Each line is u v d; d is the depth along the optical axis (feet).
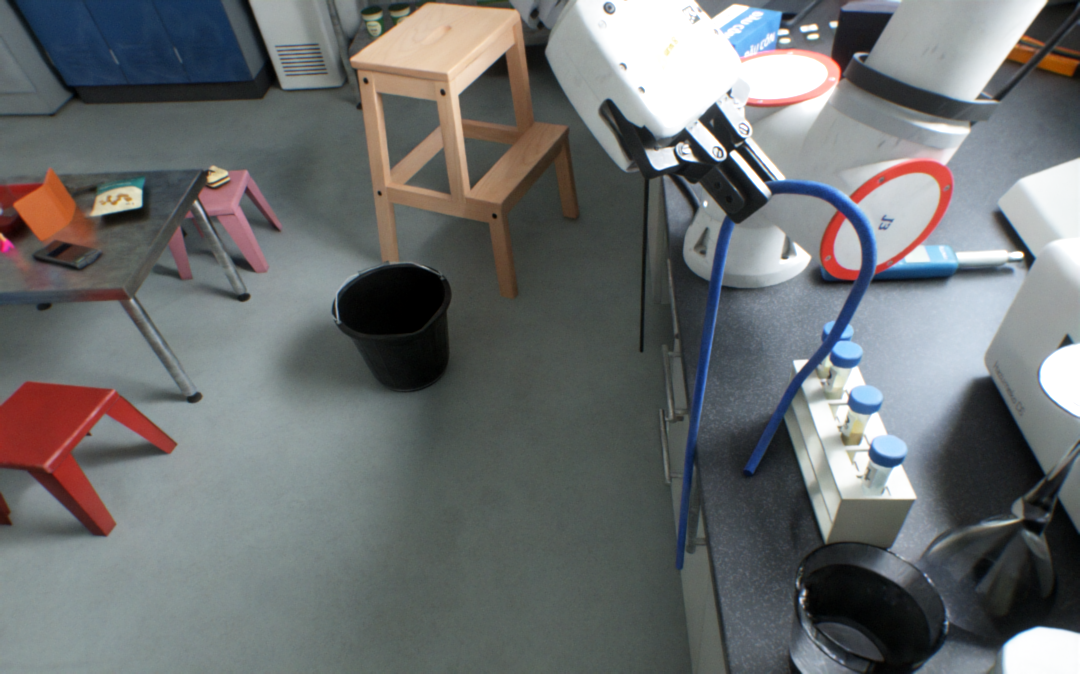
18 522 6.324
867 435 1.990
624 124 1.517
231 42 11.261
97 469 6.640
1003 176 3.108
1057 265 2.011
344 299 6.652
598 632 4.995
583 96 1.532
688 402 2.461
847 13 3.670
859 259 2.253
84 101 12.320
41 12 11.284
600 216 8.590
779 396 2.422
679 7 1.552
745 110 2.422
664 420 4.234
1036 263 2.090
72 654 5.409
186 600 5.583
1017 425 2.244
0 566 6.032
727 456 2.273
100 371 7.596
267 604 5.465
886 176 2.057
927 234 2.268
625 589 5.190
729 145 1.590
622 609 5.089
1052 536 1.991
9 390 7.533
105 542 6.062
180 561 5.835
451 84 6.457
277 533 5.901
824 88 2.388
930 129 2.015
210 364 7.490
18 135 11.717
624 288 7.592
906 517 1.904
